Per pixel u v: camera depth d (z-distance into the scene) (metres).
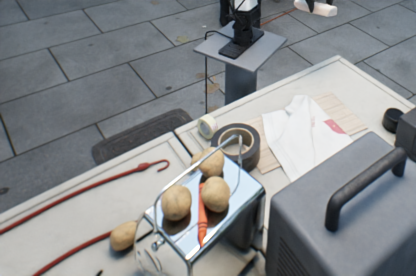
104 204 0.907
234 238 0.718
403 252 0.694
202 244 0.652
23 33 2.765
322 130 1.095
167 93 2.326
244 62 1.374
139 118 2.149
